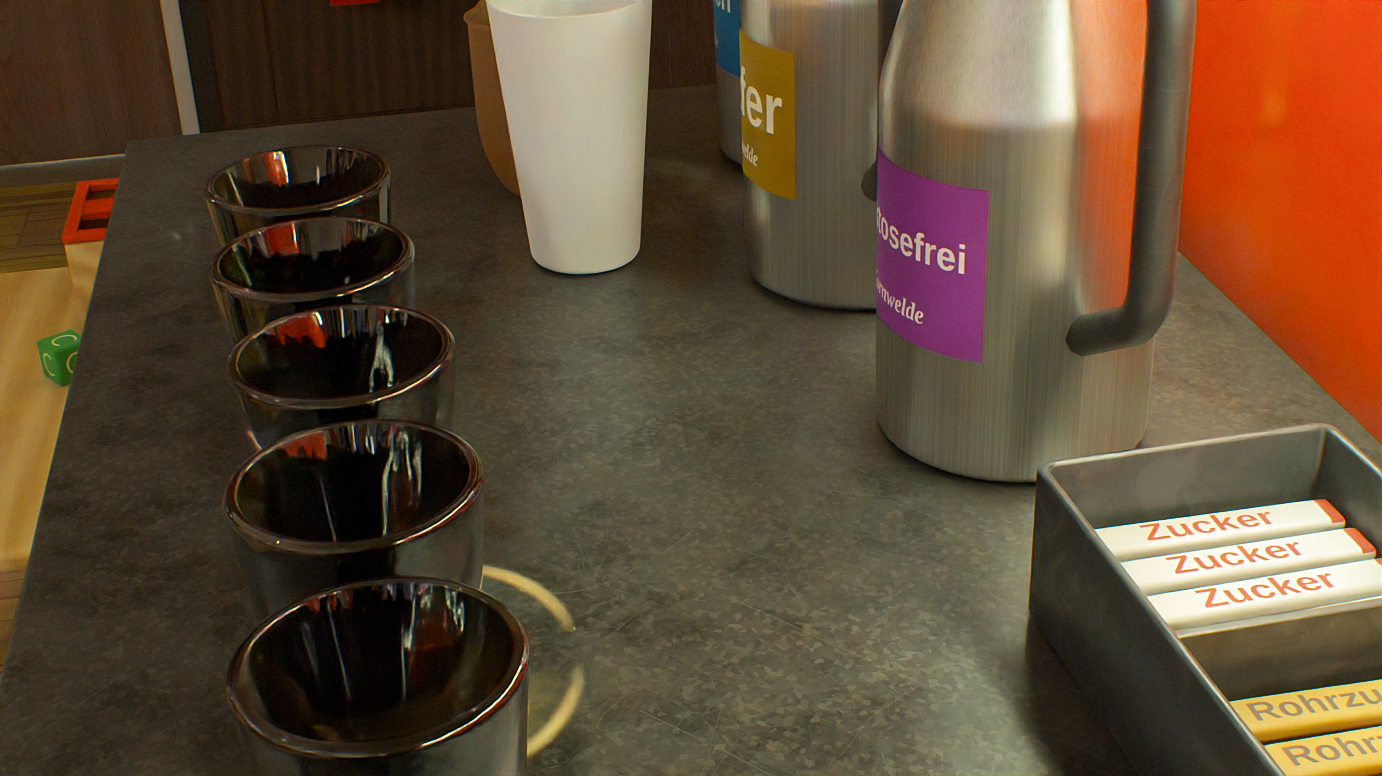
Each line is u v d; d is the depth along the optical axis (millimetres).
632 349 864
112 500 763
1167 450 645
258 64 3646
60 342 1791
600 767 601
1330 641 567
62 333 1808
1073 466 639
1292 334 824
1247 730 509
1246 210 855
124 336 900
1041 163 675
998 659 642
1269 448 653
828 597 680
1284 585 609
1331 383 794
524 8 929
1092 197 683
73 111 3741
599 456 778
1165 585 615
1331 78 765
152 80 3739
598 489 754
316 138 1134
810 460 767
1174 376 818
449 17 3665
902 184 710
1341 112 760
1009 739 604
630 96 897
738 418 801
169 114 3776
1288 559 622
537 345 872
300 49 3646
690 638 661
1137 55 673
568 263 934
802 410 805
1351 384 778
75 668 661
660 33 2583
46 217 3535
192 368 866
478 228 999
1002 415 725
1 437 1708
